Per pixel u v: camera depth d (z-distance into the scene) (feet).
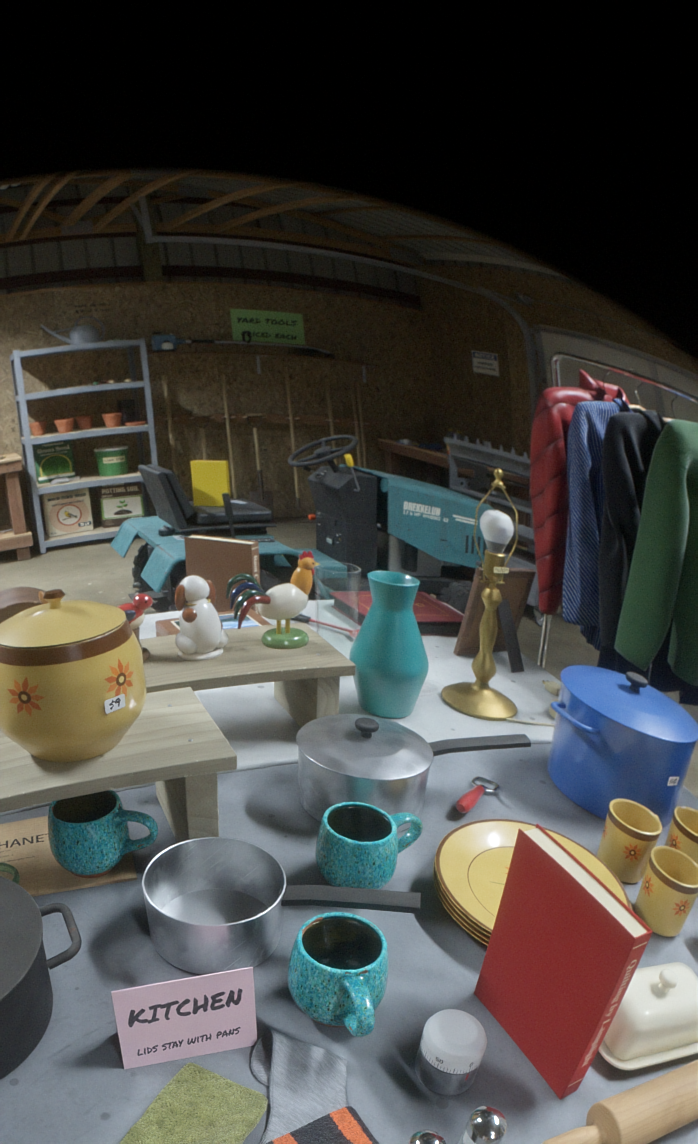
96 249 9.294
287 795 3.401
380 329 11.797
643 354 5.344
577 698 2.947
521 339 8.818
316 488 9.045
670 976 2.217
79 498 14.781
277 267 10.186
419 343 12.105
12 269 9.519
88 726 2.519
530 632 11.090
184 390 13.454
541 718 3.914
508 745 3.069
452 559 9.198
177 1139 2.283
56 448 13.804
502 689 4.163
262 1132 2.303
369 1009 2.224
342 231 8.296
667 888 2.534
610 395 2.837
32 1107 2.423
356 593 5.044
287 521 16.615
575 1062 2.142
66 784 2.627
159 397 13.551
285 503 16.529
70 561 14.551
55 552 15.321
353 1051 2.463
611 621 3.907
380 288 10.556
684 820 2.874
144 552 10.269
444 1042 2.205
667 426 2.124
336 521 9.126
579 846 2.884
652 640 3.384
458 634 4.366
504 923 2.273
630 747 2.852
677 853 2.614
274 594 3.279
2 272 9.550
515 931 2.232
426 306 10.772
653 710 2.816
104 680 2.418
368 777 2.933
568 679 3.055
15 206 6.823
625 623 3.489
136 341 11.088
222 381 13.162
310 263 9.988
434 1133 1.922
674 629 3.494
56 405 13.299
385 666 3.570
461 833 2.960
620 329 5.203
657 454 2.380
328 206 6.514
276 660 3.387
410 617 3.421
